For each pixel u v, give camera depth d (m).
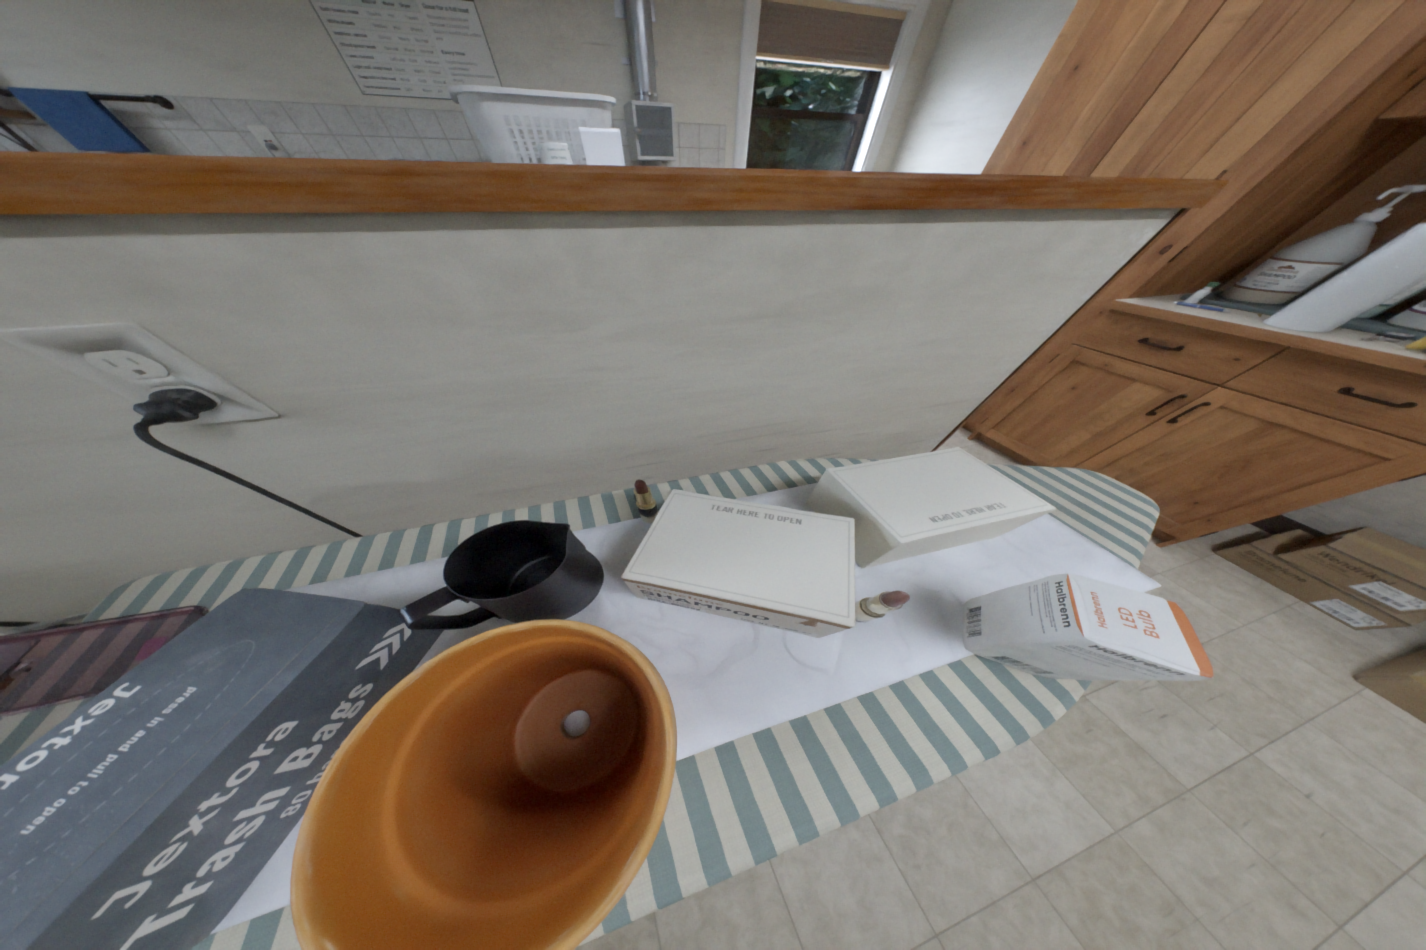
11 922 0.127
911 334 0.464
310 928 0.112
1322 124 0.801
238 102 1.384
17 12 1.133
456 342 0.311
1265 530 1.352
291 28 1.281
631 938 0.609
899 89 1.888
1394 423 0.821
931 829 0.716
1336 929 0.623
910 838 0.705
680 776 0.224
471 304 0.288
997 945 0.606
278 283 0.243
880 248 0.344
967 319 0.468
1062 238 0.394
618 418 0.451
